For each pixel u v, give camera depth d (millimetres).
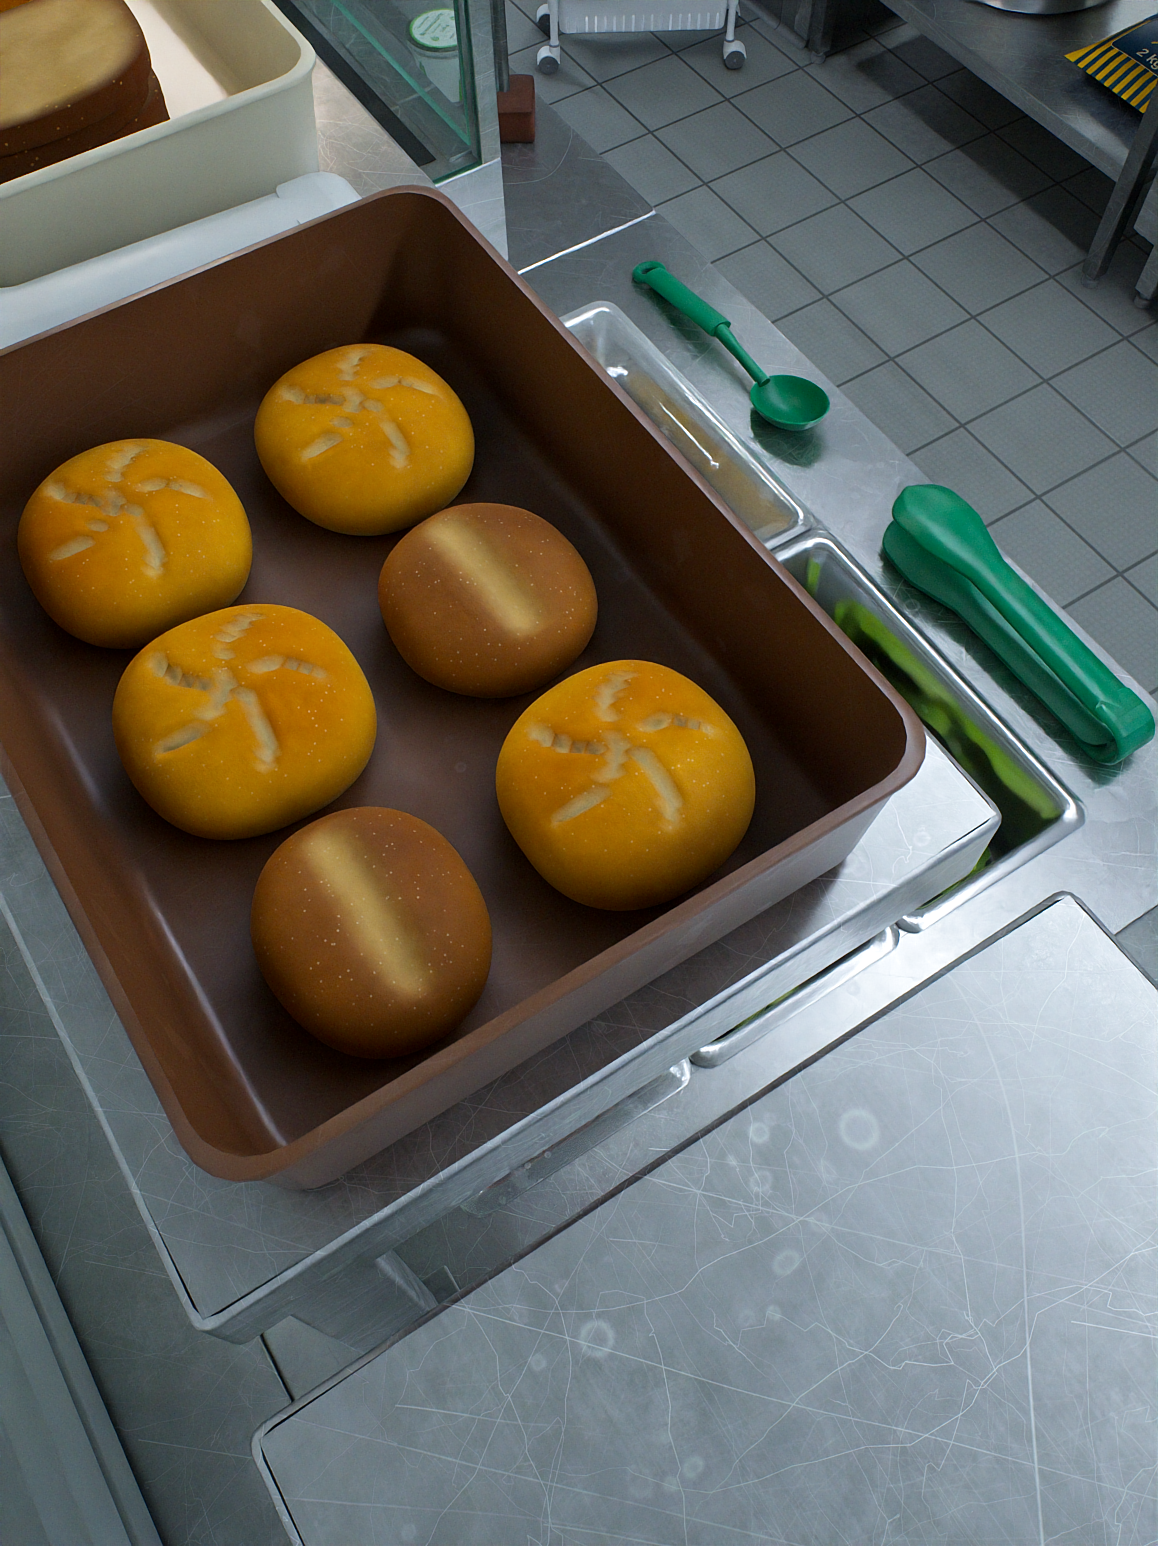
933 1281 387
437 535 483
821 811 459
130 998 363
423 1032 400
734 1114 412
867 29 2892
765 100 2776
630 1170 824
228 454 546
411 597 468
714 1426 369
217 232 544
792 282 2505
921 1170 403
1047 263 2520
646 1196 400
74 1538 614
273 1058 420
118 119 585
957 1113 411
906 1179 401
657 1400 373
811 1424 369
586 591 475
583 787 418
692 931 397
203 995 430
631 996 431
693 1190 401
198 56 678
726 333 1144
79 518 476
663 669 448
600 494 513
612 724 428
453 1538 357
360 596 509
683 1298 386
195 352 525
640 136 2724
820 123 2736
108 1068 422
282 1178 362
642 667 446
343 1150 370
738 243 2561
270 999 430
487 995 429
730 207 2612
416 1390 375
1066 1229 394
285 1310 417
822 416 1087
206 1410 761
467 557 474
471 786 467
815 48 2803
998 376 2378
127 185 557
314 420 503
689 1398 373
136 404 526
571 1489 362
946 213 2594
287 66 594
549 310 488
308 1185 386
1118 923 900
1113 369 2382
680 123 2743
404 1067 418
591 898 422
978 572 981
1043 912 443
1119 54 2340
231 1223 398
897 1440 367
